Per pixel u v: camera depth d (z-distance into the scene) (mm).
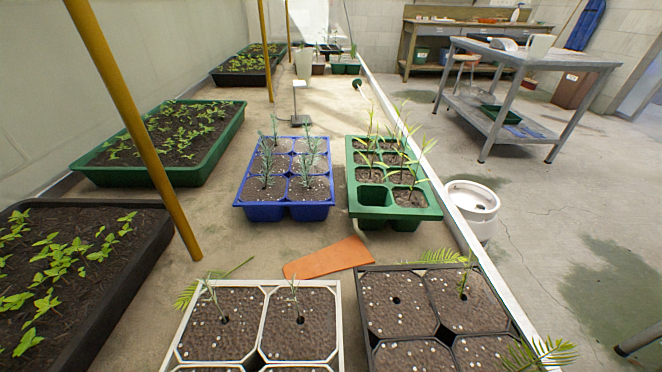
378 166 469
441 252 377
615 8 3128
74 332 239
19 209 369
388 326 250
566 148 2492
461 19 4299
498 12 4254
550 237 1536
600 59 1785
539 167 2189
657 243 1520
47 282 280
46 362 222
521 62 1729
